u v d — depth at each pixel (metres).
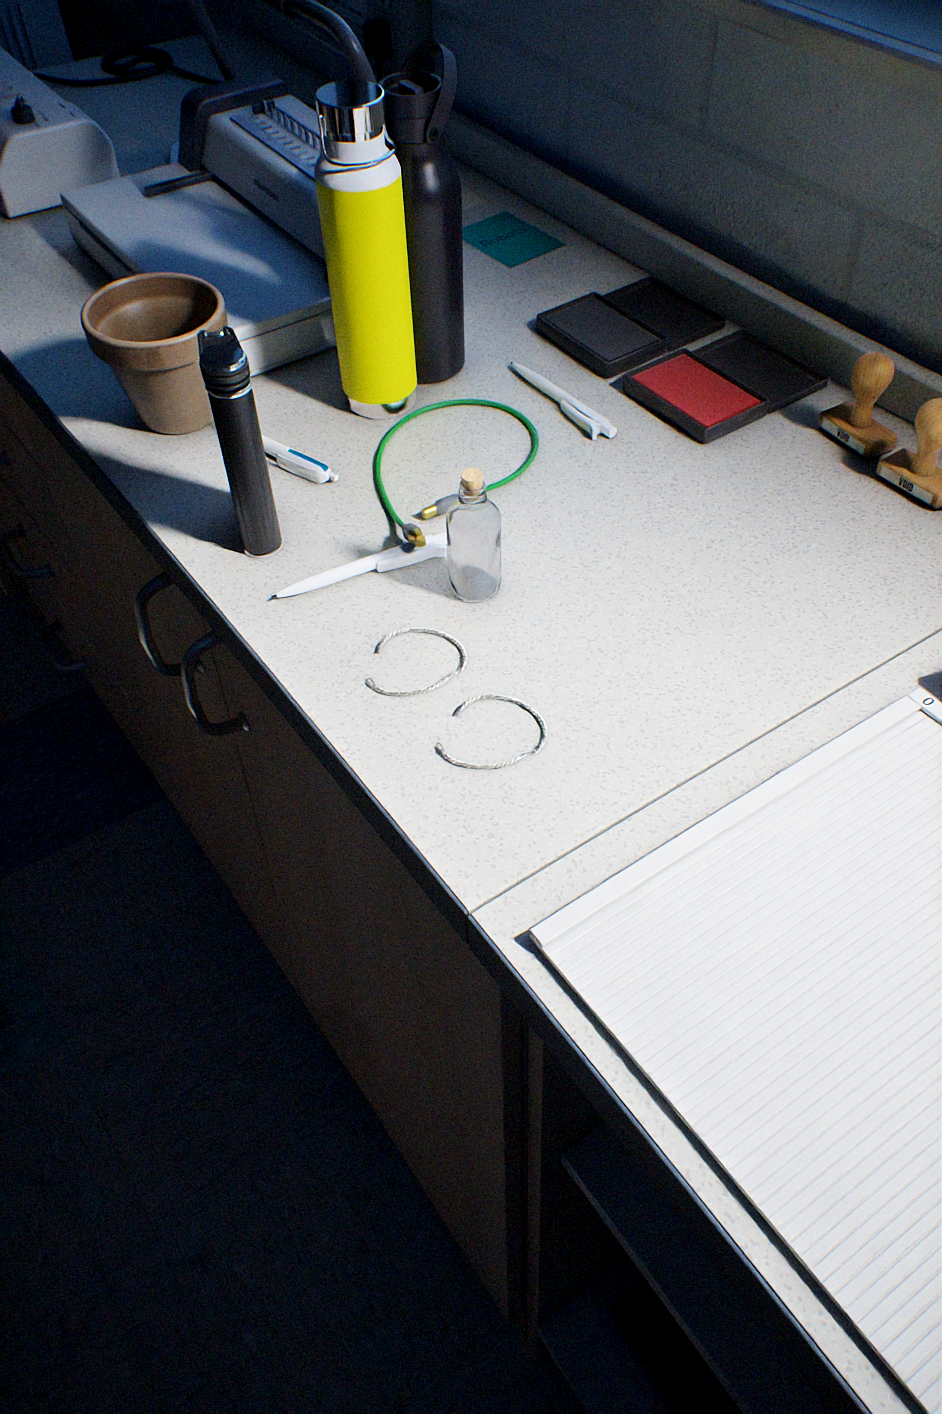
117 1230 1.415
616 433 1.011
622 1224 0.919
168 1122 1.500
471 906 0.682
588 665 0.817
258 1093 1.521
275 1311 1.350
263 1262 1.384
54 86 1.552
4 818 1.841
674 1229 0.916
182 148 1.263
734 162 1.099
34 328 1.146
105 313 0.995
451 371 1.068
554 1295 1.193
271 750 1.029
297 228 1.139
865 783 0.730
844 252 1.038
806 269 1.079
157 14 2.021
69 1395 1.304
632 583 0.876
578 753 0.761
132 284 1.004
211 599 0.874
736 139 1.086
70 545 1.442
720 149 1.110
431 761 0.759
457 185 0.968
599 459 0.986
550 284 1.192
